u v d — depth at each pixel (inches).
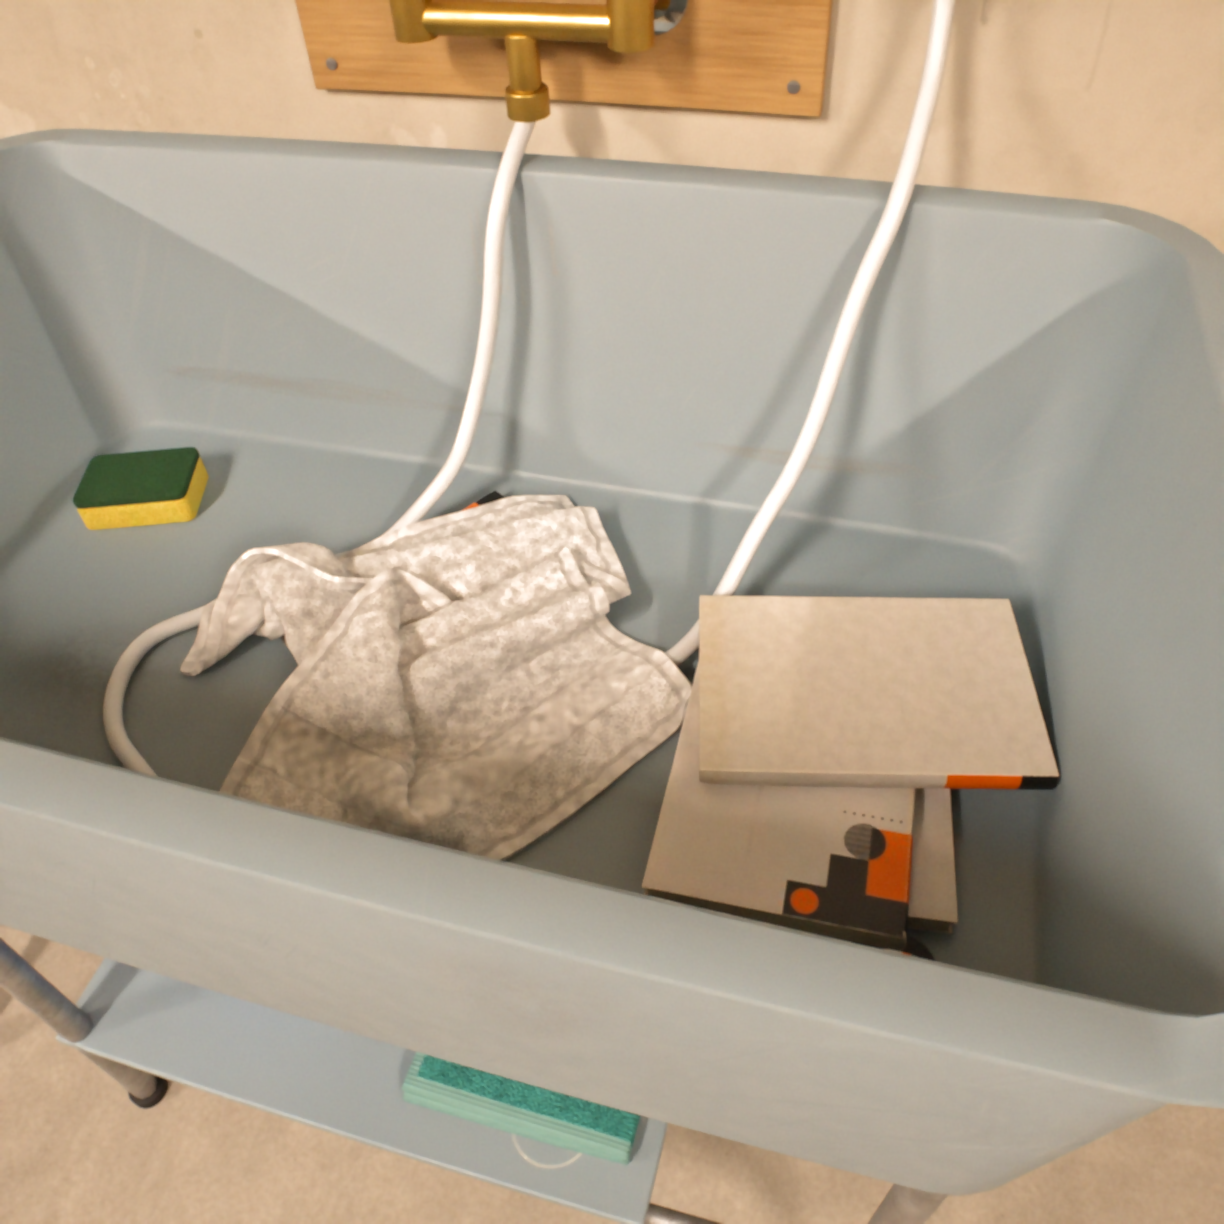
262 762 25.04
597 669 27.49
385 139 31.27
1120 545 22.50
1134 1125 40.61
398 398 33.10
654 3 25.25
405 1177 40.57
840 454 29.93
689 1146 40.98
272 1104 35.91
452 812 23.80
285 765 25.10
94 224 31.71
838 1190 39.58
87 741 26.90
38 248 31.81
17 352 31.88
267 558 28.94
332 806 24.41
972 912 22.53
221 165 29.08
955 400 27.75
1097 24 23.87
